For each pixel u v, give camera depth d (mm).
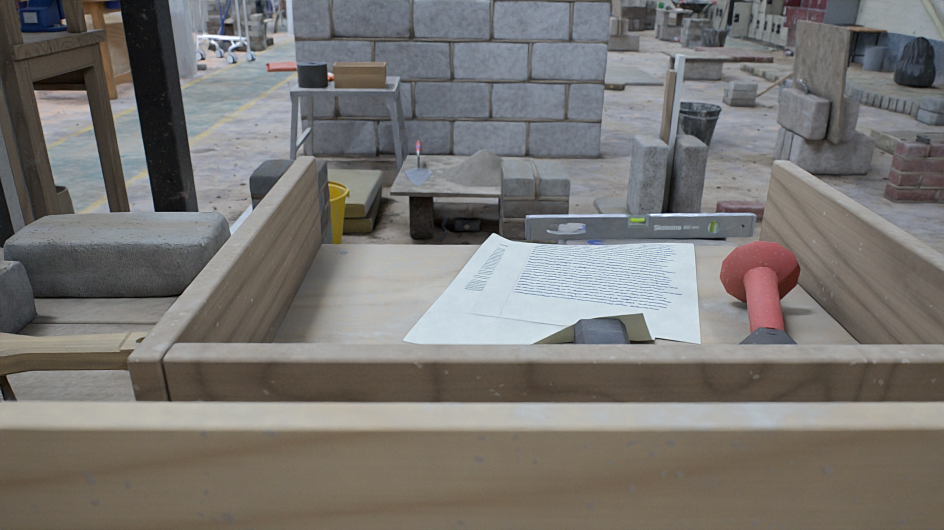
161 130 2671
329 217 2509
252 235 578
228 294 514
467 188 2917
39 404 284
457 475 283
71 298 763
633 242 1815
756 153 4522
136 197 3520
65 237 750
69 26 2321
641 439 277
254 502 287
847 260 666
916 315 563
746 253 680
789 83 6031
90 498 285
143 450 276
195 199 2889
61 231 767
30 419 274
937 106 5386
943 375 410
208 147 4486
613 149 4564
